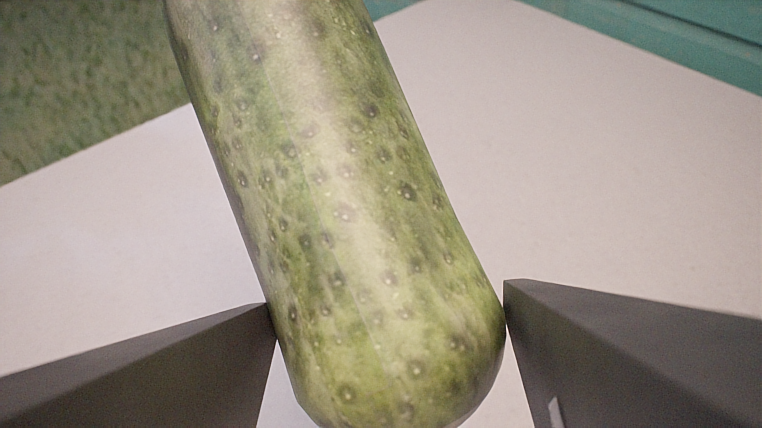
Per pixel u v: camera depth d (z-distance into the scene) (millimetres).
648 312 62
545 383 81
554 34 499
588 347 56
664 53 626
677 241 313
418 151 111
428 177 110
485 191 352
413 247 100
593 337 54
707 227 319
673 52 617
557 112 411
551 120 404
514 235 323
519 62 466
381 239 99
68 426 52
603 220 328
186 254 326
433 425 98
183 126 424
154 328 289
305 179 99
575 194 346
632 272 299
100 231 345
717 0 551
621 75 443
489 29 513
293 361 105
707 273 296
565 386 68
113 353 71
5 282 318
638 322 57
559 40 490
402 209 102
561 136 389
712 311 58
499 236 323
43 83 1918
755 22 533
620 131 390
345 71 105
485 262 309
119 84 1872
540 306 79
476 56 478
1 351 284
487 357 100
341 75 105
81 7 2341
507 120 407
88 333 289
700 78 433
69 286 313
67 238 342
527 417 244
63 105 1802
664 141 379
